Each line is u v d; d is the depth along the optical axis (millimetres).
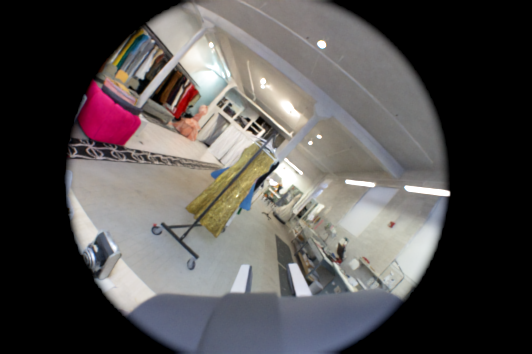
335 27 2578
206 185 4532
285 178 12594
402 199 3790
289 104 7040
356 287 3108
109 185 1824
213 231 2119
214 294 1735
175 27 5496
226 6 4025
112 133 2292
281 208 8245
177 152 4981
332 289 2922
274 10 3165
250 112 12638
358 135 4541
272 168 3260
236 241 3178
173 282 1491
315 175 12426
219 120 10617
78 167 1579
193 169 4823
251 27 4277
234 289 95
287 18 3157
